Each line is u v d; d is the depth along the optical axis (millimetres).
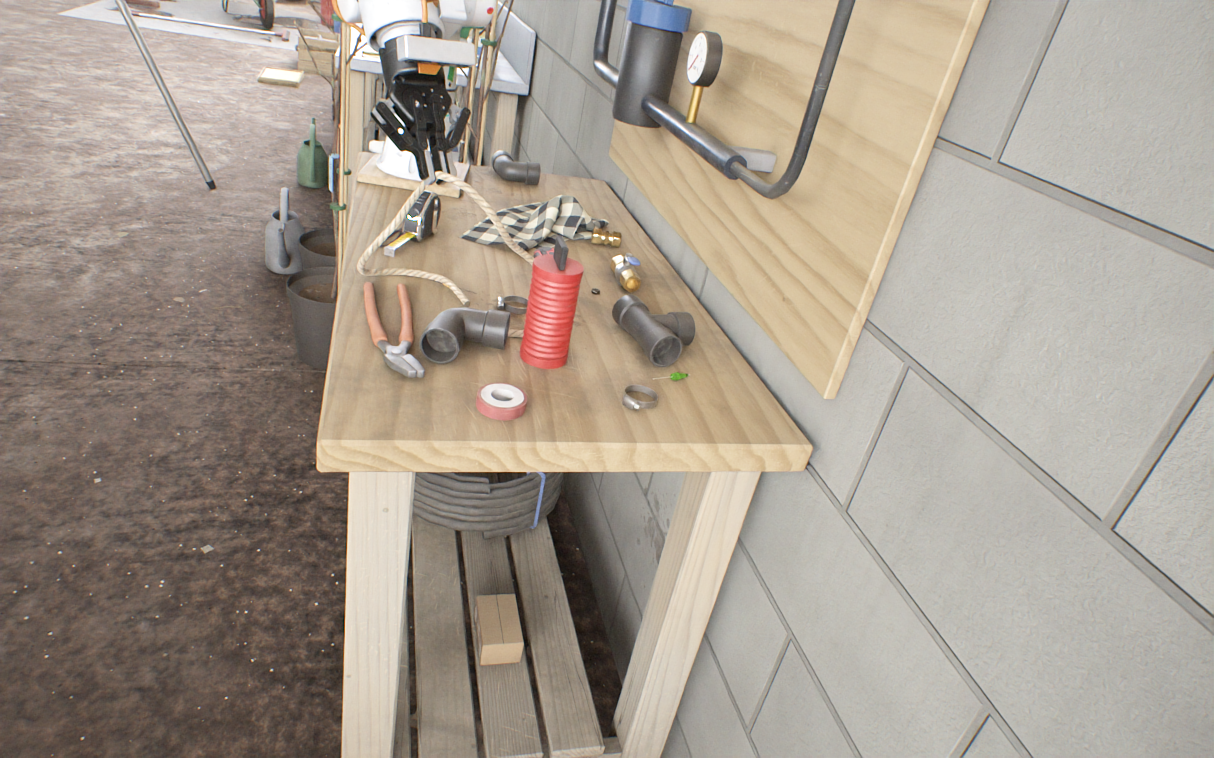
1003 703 629
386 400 811
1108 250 556
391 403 808
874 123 799
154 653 1420
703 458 857
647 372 975
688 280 1303
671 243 1386
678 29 1200
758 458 877
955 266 702
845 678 835
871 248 795
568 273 882
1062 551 582
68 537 1621
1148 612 516
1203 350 489
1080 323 575
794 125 954
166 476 1837
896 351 777
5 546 1571
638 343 1018
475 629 1333
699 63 1024
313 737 1334
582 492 1891
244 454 1960
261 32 7504
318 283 2443
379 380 843
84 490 1748
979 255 675
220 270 2850
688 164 1279
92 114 4241
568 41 2241
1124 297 542
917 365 746
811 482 916
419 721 1162
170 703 1341
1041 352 608
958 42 686
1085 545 564
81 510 1694
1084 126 579
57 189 3236
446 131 1461
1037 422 609
